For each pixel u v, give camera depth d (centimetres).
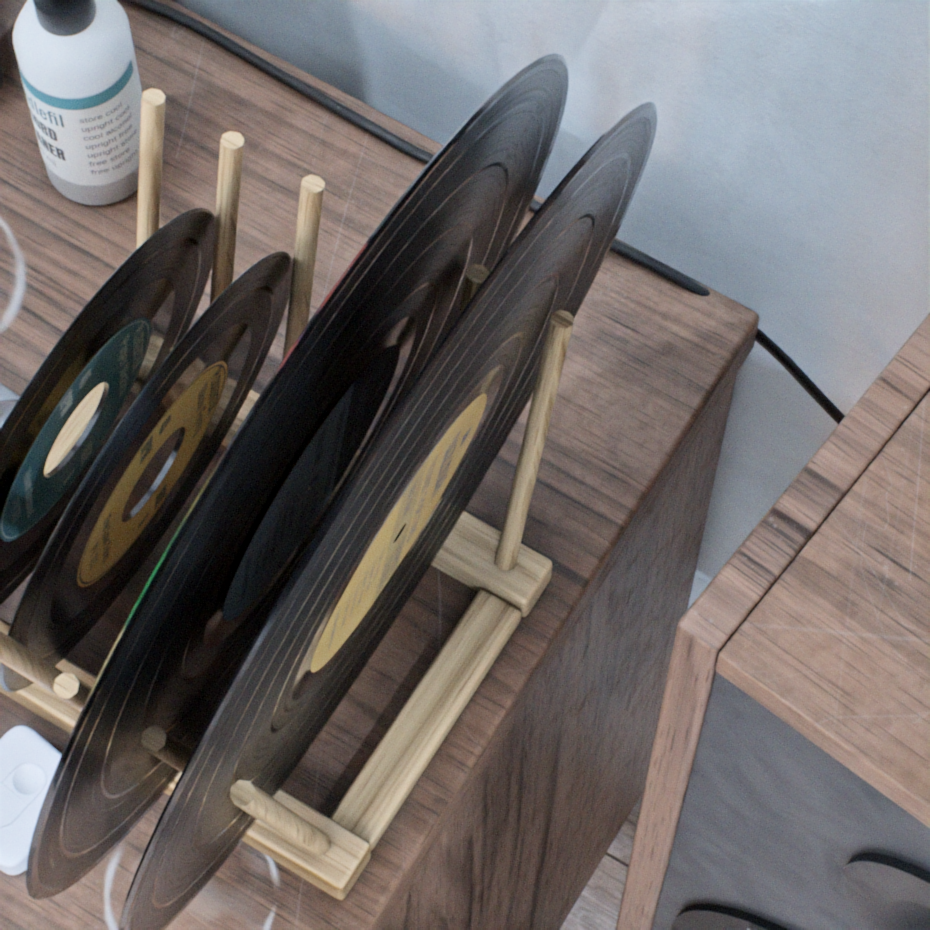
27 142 105.1
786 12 95.0
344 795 92.6
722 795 78.3
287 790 93.6
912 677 69.3
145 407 82.3
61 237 103.2
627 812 149.4
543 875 130.1
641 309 101.9
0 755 92.8
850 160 100.4
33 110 99.0
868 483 71.7
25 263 102.7
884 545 70.9
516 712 96.4
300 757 92.2
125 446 82.9
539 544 97.6
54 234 103.3
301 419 73.3
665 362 100.9
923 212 100.4
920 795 67.9
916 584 70.4
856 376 113.4
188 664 79.5
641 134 79.6
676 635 70.6
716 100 102.2
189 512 66.6
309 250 88.9
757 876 81.8
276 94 106.1
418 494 79.4
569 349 101.1
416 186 69.2
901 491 71.6
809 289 109.8
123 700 72.7
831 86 97.1
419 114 116.3
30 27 95.4
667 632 126.7
